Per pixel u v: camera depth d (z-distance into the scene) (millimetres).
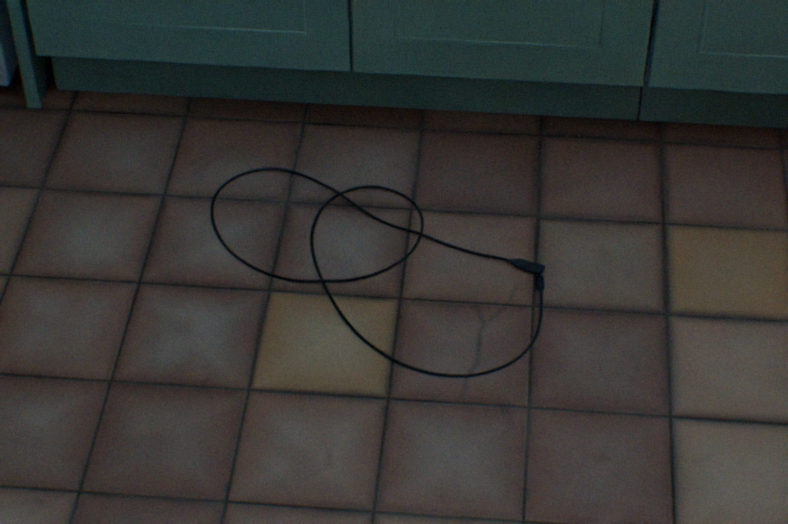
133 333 1994
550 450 1865
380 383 1937
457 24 2121
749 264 2079
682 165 2214
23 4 2196
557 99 2265
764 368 1954
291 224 2131
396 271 2070
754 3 2062
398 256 2089
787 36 2091
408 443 1872
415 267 2075
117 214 2145
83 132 2263
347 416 1901
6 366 1956
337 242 2107
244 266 2076
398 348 1976
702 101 2247
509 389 1930
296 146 2242
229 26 2153
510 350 1974
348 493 1822
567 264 2079
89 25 2171
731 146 2242
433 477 1837
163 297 2037
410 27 2130
